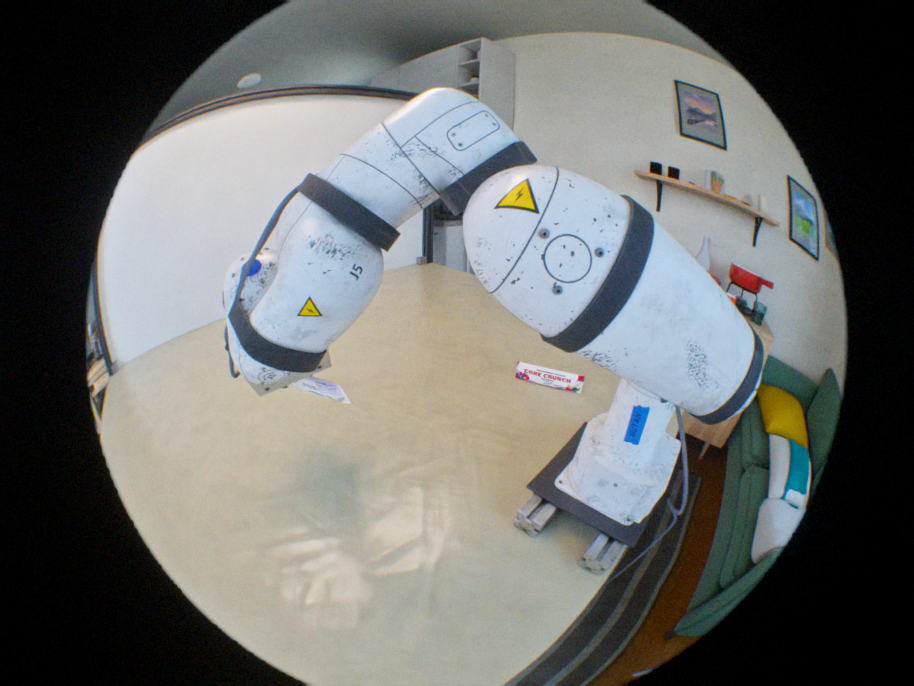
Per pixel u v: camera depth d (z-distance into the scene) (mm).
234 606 158
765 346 845
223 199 747
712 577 455
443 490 423
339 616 219
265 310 184
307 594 236
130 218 411
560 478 387
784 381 907
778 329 1004
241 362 205
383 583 278
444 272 1409
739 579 270
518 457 487
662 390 153
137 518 147
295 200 195
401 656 182
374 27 1110
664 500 1057
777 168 656
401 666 166
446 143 173
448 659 184
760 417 889
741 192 951
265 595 208
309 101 802
